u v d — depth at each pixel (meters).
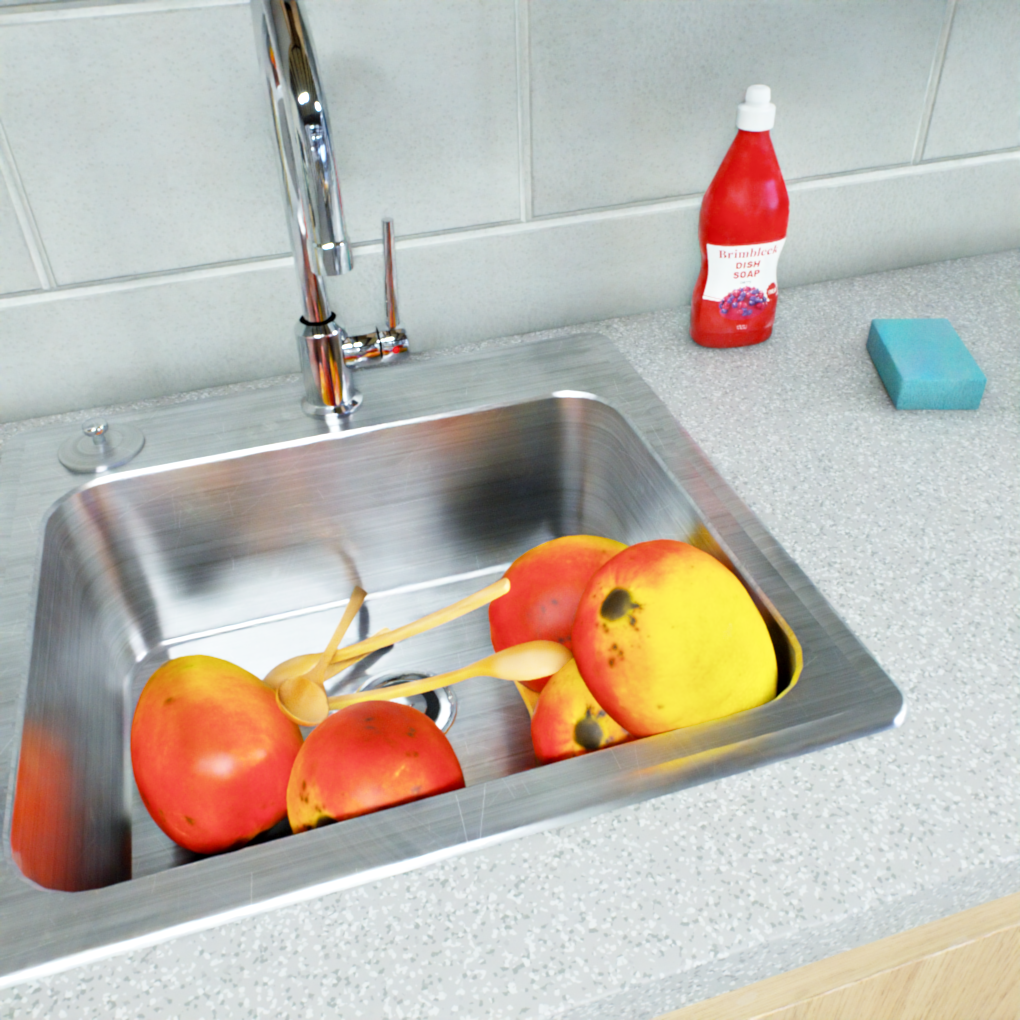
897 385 0.818
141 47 0.715
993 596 0.641
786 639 0.622
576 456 0.887
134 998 0.448
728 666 0.565
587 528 0.923
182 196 0.783
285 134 0.699
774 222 0.842
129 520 0.796
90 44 0.704
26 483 0.768
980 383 0.802
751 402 0.838
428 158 0.825
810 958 0.488
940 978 0.672
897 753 0.544
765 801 0.522
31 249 0.775
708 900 0.478
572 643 0.605
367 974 0.454
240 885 0.488
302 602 0.890
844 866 0.491
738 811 0.517
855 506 0.720
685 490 0.738
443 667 0.836
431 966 0.456
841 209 0.979
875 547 0.683
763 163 0.814
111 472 0.777
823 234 0.990
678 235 0.940
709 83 0.861
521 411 0.853
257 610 0.880
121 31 0.705
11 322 0.800
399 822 0.515
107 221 0.777
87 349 0.832
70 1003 0.447
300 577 0.875
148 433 0.820
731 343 0.906
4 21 0.683
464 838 0.505
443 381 0.875
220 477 0.800
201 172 0.777
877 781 0.530
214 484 0.802
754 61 0.862
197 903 0.480
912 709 0.569
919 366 0.819
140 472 0.779
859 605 0.638
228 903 0.479
